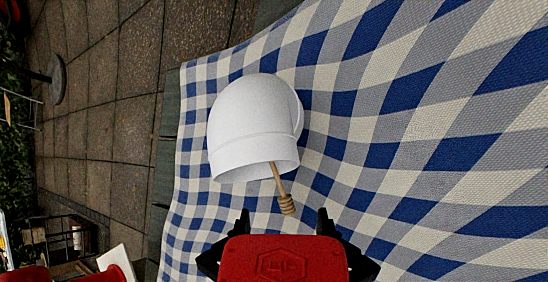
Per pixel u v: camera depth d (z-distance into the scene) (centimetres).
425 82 18.2
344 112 21.7
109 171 184.9
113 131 166.5
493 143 17.1
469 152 17.6
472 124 17.4
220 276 17.2
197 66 32.1
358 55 19.9
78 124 202.4
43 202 341.3
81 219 249.2
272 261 16.2
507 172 17.1
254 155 19.0
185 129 38.7
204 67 31.3
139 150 151.6
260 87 18.2
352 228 24.9
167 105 39.8
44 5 190.1
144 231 172.8
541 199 16.8
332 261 14.3
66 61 188.7
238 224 22.5
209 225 41.7
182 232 47.0
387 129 19.9
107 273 74.0
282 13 42.8
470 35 17.1
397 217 21.1
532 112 16.4
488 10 16.8
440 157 18.4
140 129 144.7
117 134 163.7
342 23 20.1
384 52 19.0
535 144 16.6
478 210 18.0
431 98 18.1
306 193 27.9
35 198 370.6
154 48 114.8
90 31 151.1
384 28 18.8
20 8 214.9
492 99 17.0
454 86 17.6
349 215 24.7
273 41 24.0
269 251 17.0
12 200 338.6
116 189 184.4
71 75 188.9
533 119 16.5
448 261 19.5
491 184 17.5
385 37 18.8
